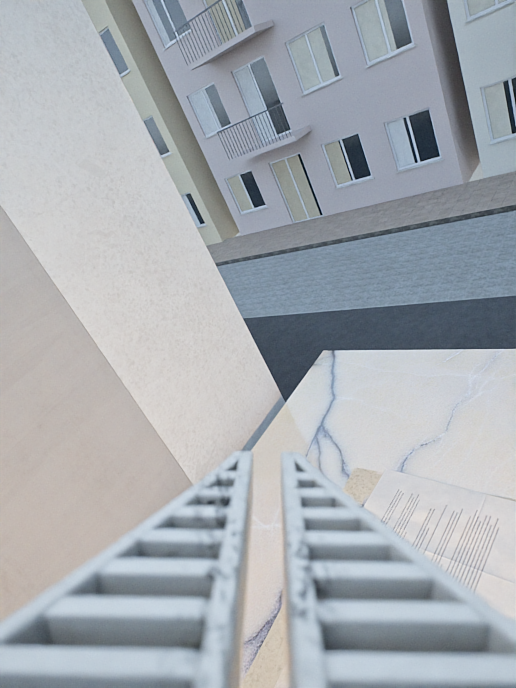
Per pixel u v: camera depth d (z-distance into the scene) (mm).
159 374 817
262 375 1028
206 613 52
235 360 964
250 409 994
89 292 722
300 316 3270
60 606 53
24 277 648
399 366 923
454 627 51
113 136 763
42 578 653
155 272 818
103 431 732
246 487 87
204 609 53
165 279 834
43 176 673
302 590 56
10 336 632
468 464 671
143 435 788
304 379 1022
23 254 648
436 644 52
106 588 60
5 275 630
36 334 658
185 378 862
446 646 52
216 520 76
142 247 799
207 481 90
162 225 833
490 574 536
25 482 640
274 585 638
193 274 885
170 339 838
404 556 65
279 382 2680
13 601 623
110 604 53
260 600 628
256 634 591
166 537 69
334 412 888
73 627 52
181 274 862
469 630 51
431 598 60
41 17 678
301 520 74
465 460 678
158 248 825
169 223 845
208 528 76
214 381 917
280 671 542
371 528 72
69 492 687
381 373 928
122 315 765
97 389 727
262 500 777
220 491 85
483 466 658
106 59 758
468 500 623
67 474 686
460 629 51
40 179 670
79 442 701
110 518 736
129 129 787
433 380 849
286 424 918
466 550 570
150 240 812
